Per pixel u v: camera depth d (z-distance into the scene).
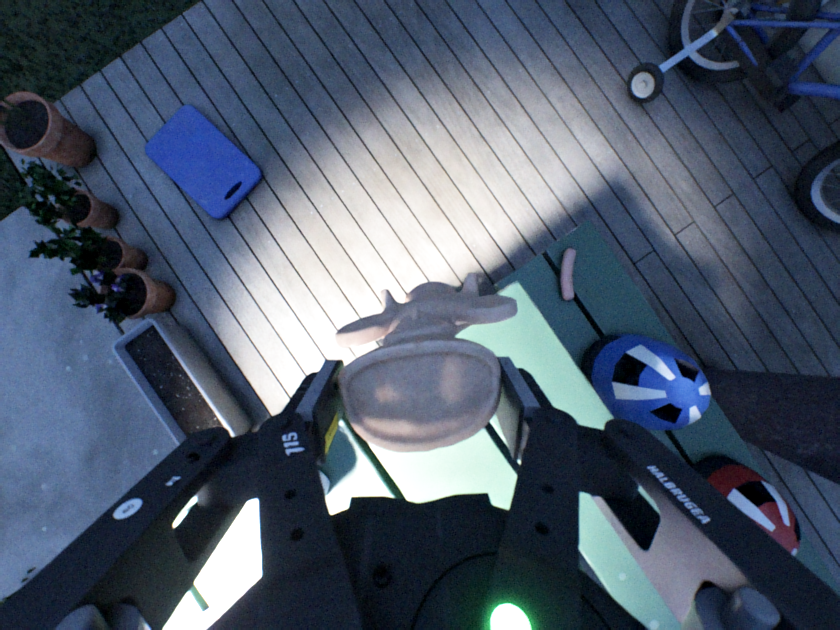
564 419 0.086
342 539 0.057
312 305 1.110
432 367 0.105
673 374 0.544
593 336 0.680
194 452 0.075
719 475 0.628
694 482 0.067
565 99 1.124
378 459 0.414
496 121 1.122
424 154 1.120
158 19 1.126
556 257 0.683
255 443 0.086
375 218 1.116
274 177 1.118
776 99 0.956
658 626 0.385
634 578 0.385
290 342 1.109
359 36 1.126
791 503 1.102
